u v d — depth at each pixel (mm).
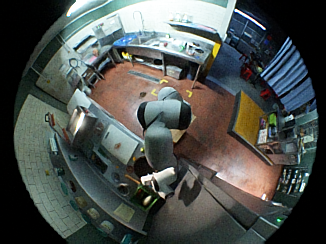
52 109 736
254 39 1350
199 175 524
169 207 531
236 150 1629
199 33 1024
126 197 715
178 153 1694
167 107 295
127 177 773
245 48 2189
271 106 1863
